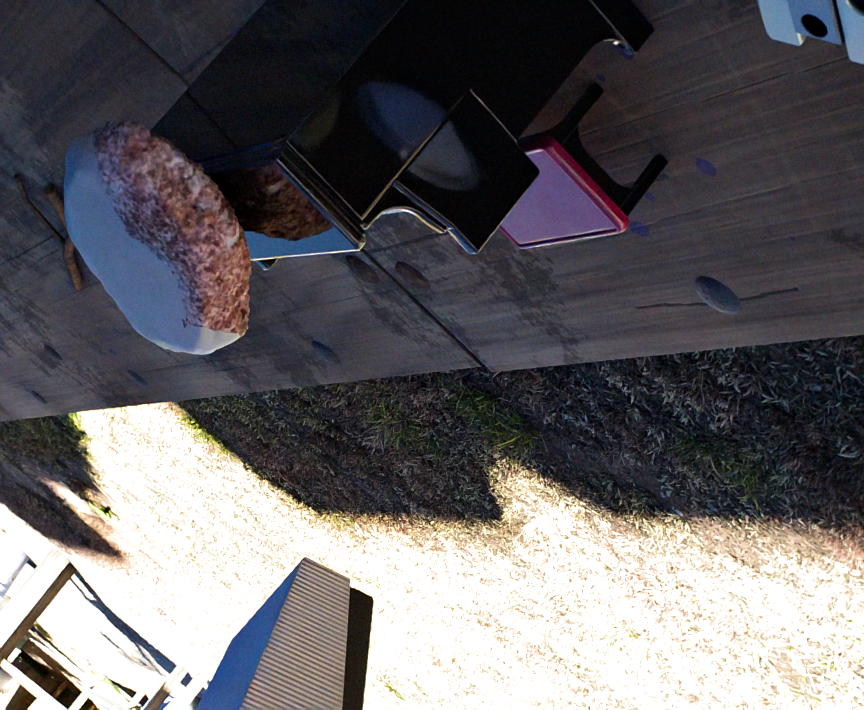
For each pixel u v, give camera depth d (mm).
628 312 531
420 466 2989
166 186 368
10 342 1231
